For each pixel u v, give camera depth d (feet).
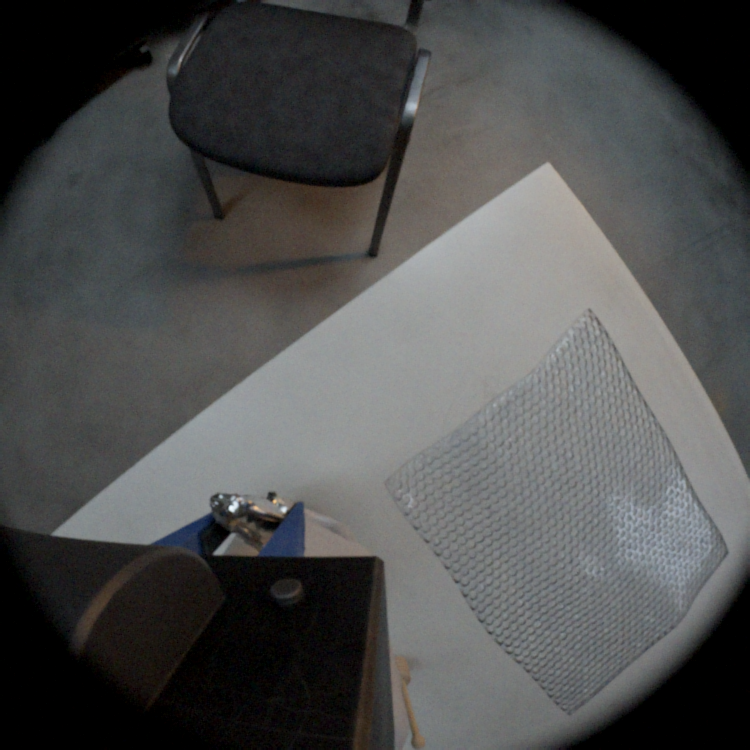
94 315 3.492
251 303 3.689
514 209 1.318
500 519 1.262
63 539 0.168
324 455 1.201
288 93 2.272
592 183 4.220
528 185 1.330
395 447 1.229
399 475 1.227
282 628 0.188
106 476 3.443
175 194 3.638
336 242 3.817
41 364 3.401
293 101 2.278
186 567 0.180
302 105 2.284
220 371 3.625
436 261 1.273
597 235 1.356
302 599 0.214
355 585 0.227
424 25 4.064
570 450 1.304
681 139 4.468
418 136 3.977
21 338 3.380
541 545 1.276
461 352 1.270
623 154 4.306
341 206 3.839
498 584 1.252
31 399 3.372
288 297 3.735
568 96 4.252
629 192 4.284
